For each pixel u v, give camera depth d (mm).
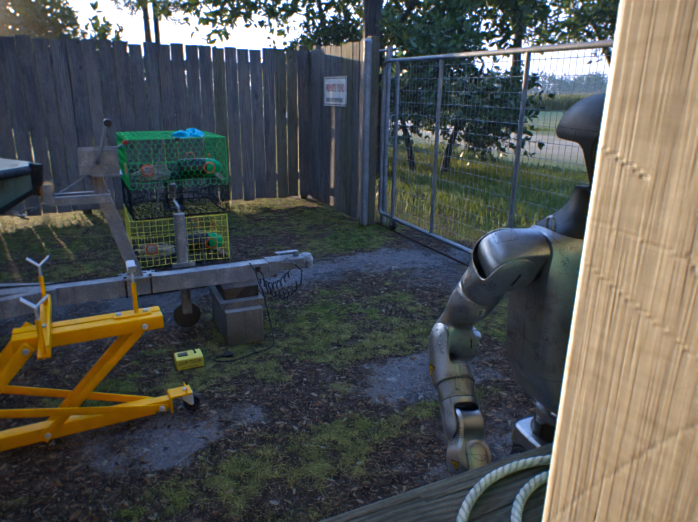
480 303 817
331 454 2044
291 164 6545
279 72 6184
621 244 102
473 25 8934
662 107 92
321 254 4513
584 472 117
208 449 2055
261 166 6394
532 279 787
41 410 1951
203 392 2445
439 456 2042
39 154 5397
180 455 2025
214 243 3677
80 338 1972
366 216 5401
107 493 1830
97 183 2545
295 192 6667
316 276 3981
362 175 5278
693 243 89
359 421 2250
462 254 4591
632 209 99
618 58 98
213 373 2608
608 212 104
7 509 1754
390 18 8046
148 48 5545
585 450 116
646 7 92
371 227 5442
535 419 919
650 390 100
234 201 6578
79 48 5290
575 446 118
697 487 94
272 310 3359
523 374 887
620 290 103
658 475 100
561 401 121
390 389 2494
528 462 599
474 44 7489
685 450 95
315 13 10306
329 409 2331
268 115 6263
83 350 2814
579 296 112
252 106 6157
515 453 940
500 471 583
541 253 764
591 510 116
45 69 5221
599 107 735
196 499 1810
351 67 5301
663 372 97
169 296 3556
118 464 1971
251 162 6331
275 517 1739
